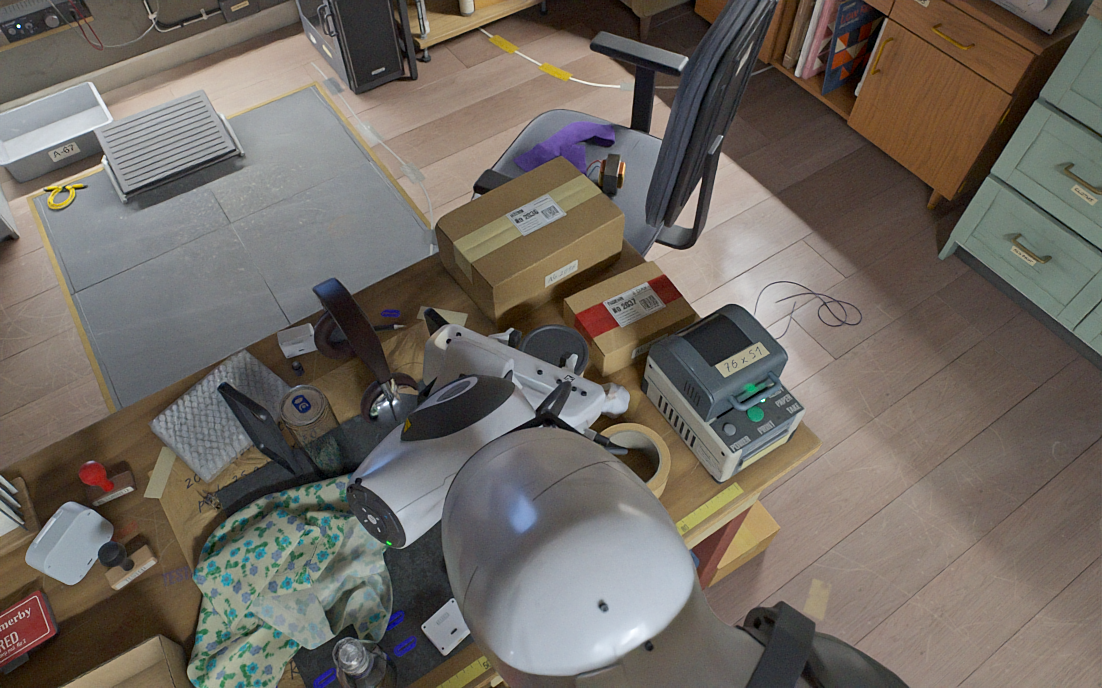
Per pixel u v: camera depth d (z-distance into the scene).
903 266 2.319
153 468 1.031
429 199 2.493
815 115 2.710
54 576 0.899
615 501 0.309
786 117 2.705
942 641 1.709
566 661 0.283
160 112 2.589
